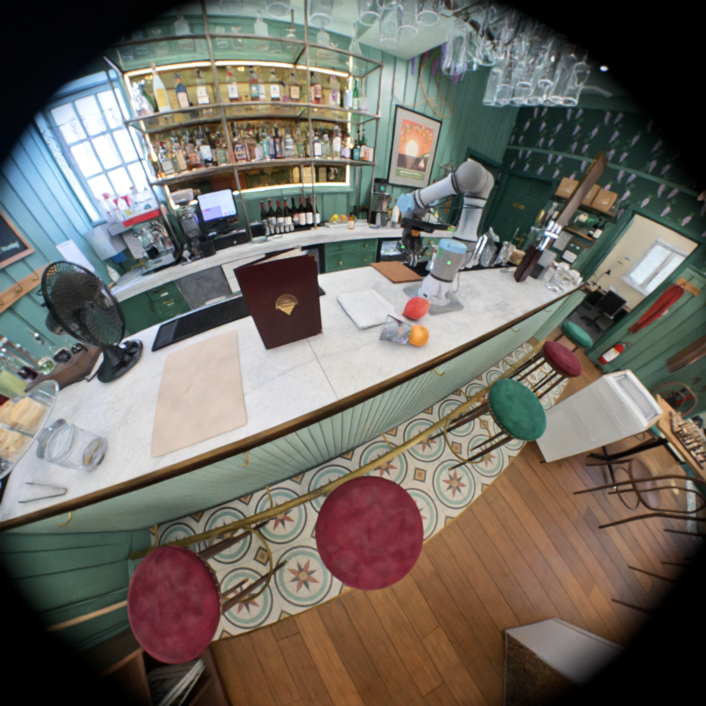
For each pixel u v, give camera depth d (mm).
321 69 769
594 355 1919
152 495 455
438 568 797
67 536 358
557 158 1330
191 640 212
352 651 528
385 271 762
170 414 335
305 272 351
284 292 365
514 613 557
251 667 432
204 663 350
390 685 401
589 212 1354
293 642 546
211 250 1241
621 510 764
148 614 223
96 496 207
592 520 790
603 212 1176
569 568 637
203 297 1504
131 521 571
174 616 239
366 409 683
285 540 904
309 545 896
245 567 780
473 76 962
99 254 951
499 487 1073
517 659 348
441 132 1493
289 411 362
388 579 357
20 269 374
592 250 1526
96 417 309
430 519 986
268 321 402
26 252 388
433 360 456
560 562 678
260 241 1430
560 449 975
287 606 669
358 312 549
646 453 1008
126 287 1042
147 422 321
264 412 358
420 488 1114
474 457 935
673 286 793
